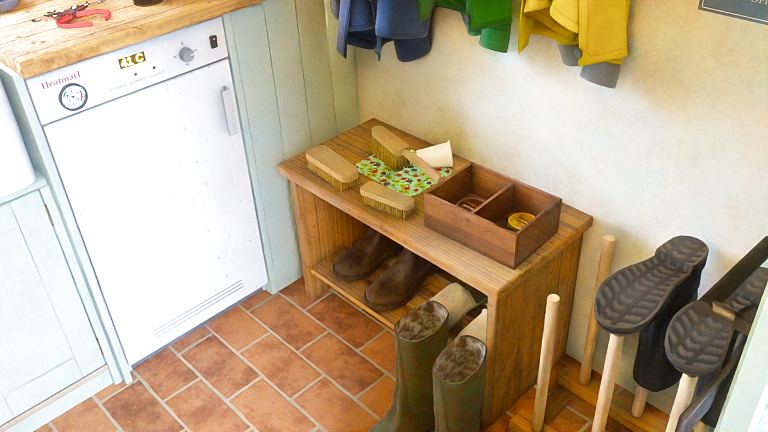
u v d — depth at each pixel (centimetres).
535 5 125.0
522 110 162.7
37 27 146.4
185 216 177.9
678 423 44.0
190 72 163.0
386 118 200.2
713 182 136.0
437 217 155.1
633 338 168.6
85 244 161.7
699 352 119.4
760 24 117.4
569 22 121.6
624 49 124.5
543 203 154.1
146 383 186.2
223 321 204.0
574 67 147.4
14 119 140.6
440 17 168.5
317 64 188.7
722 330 121.5
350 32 170.8
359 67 199.0
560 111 155.0
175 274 183.0
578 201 162.4
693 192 140.0
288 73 183.0
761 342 41.2
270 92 181.3
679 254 136.3
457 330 180.6
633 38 135.0
